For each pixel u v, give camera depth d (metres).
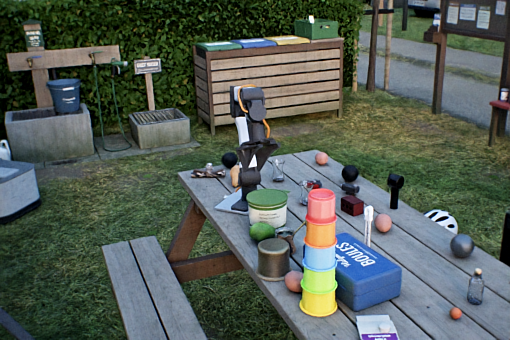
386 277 1.542
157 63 5.600
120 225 3.760
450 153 4.942
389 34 7.107
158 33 5.801
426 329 1.452
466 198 4.002
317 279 1.485
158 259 2.439
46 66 5.192
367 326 1.456
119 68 5.398
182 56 5.955
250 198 1.996
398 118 6.073
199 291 2.981
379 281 1.533
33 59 5.131
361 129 5.704
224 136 5.625
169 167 4.817
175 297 2.159
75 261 3.332
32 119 4.903
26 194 3.969
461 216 3.752
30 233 3.635
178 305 2.108
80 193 4.323
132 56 5.788
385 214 1.971
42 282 3.113
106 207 4.060
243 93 1.899
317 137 5.492
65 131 5.010
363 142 5.299
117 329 2.664
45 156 5.016
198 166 4.821
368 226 1.797
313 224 1.438
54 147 5.020
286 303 1.580
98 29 5.531
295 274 1.614
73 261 3.333
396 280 1.564
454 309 1.481
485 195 4.077
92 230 3.715
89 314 2.823
